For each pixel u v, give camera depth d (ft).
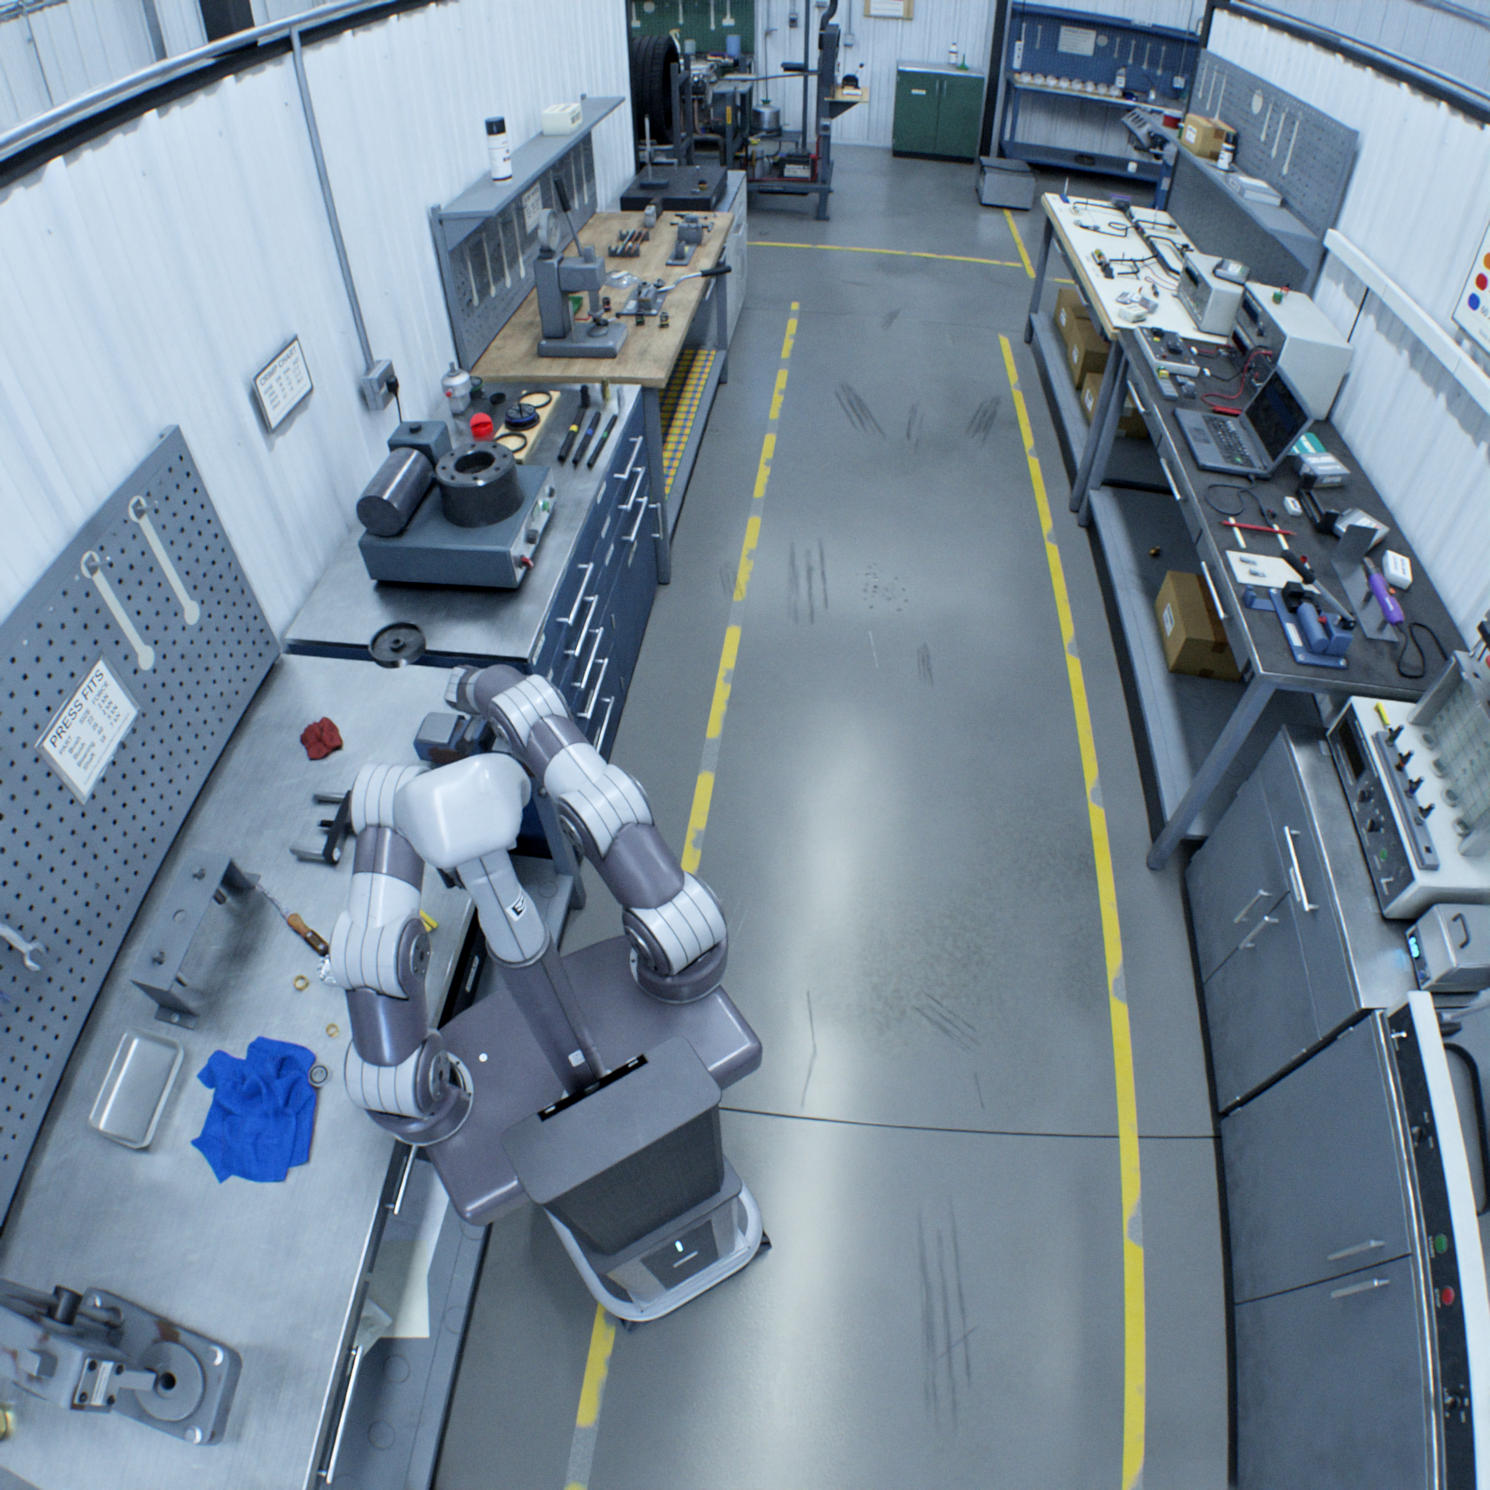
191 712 5.229
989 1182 6.468
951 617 10.734
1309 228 8.686
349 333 6.850
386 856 2.963
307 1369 3.238
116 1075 4.085
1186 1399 5.165
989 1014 7.439
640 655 10.350
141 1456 2.831
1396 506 7.503
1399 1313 3.592
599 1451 5.156
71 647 4.103
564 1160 2.638
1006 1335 5.655
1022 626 10.630
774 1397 5.434
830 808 8.921
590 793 3.402
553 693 3.606
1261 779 6.638
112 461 4.446
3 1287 2.302
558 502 7.418
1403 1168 3.971
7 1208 3.540
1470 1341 2.990
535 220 10.132
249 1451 2.941
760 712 9.761
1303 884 5.635
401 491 6.304
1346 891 5.327
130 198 4.072
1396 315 7.316
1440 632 6.378
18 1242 3.429
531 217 9.984
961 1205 6.358
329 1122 4.059
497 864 1.884
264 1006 4.466
